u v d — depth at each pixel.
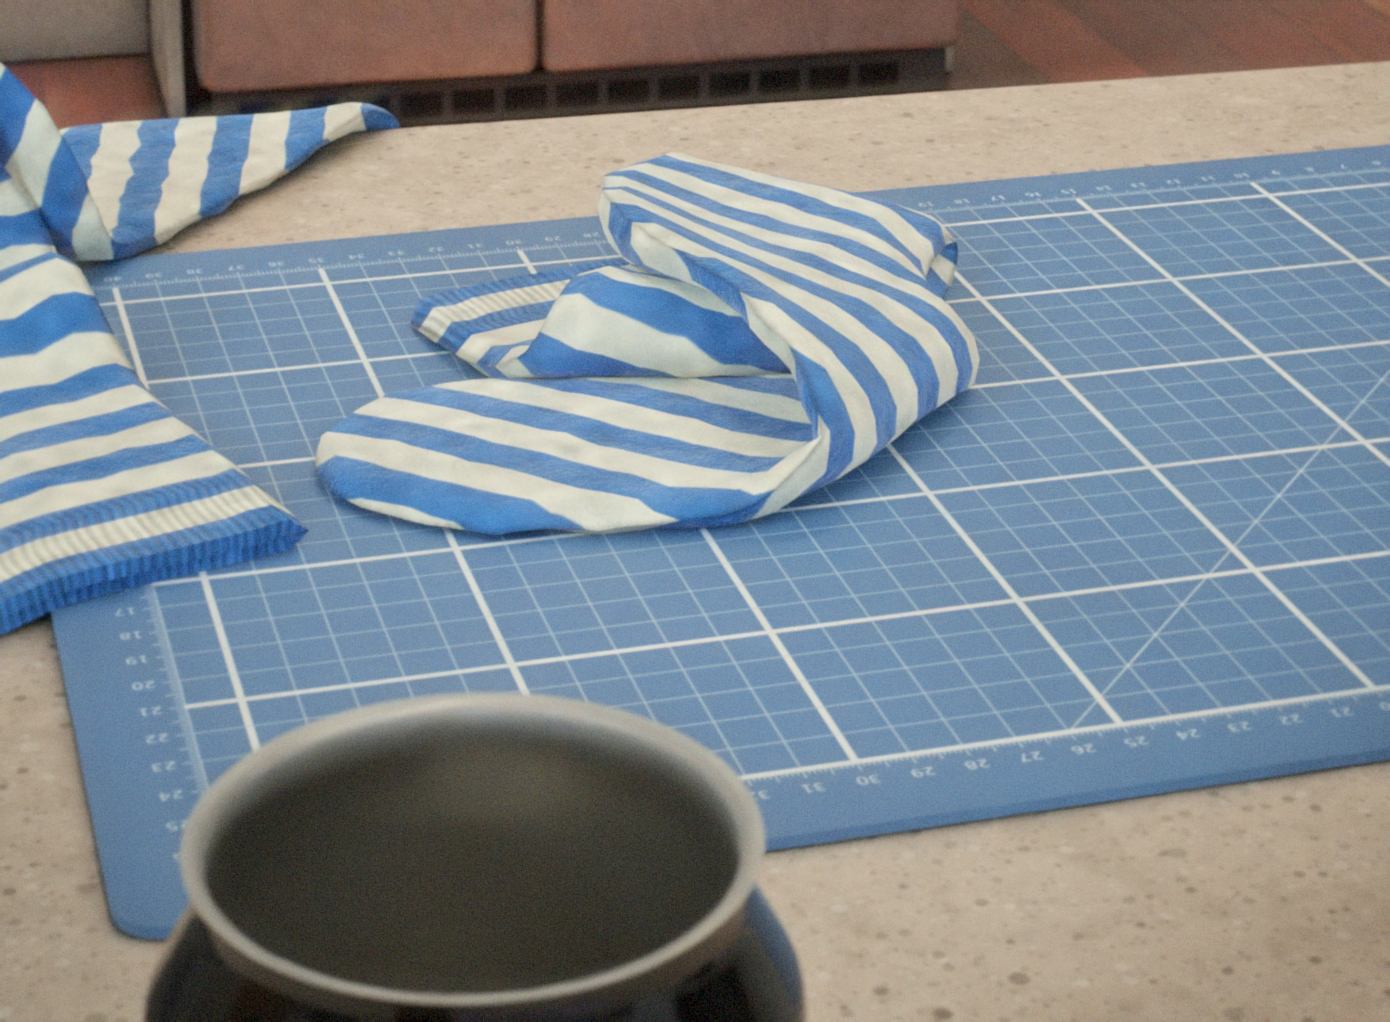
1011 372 0.714
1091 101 0.913
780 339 0.652
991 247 0.790
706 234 0.704
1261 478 0.661
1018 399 0.699
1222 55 4.015
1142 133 0.886
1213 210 0.817
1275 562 0.623
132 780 0.540
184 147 0.843
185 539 0.613
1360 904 0.512
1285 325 0.742
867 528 0.636
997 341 0.731
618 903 0.345
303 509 0.643
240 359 0.717
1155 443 0.677
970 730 0.559
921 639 0.591
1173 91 0.923
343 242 0.789
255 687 0.572
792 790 0.539
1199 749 0.553
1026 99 0.914
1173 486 0.657
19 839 0.527
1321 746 0.555
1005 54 4.011
